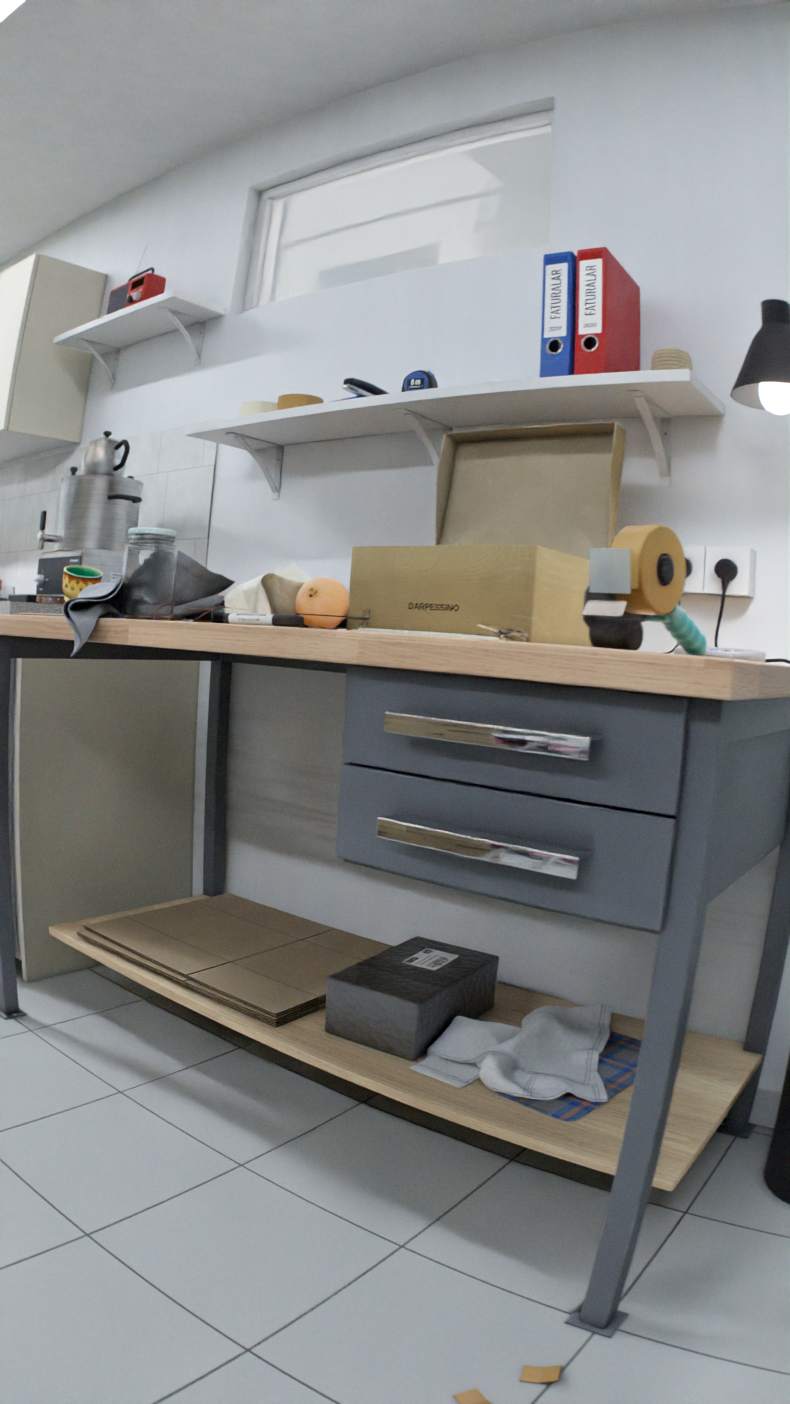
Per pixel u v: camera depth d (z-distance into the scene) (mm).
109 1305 898
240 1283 1000
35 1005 1823
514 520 1579
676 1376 815
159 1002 1955
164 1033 1793
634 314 1569
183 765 2329
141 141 2251
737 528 1530
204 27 1652
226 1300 957
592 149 1640
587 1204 1253
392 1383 822
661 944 902
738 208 1469
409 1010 1413
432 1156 1402
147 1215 1129
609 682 891
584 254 1449
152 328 2387
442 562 1364
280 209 2273
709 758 871
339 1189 1276
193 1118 1452
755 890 1523
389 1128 1492
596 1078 1357
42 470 2824
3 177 2367
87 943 1805
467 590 1337
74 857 2053
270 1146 1390
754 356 1128
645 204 1584
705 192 1505
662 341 1591
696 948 899
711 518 1558
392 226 2044
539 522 1548
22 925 1933
